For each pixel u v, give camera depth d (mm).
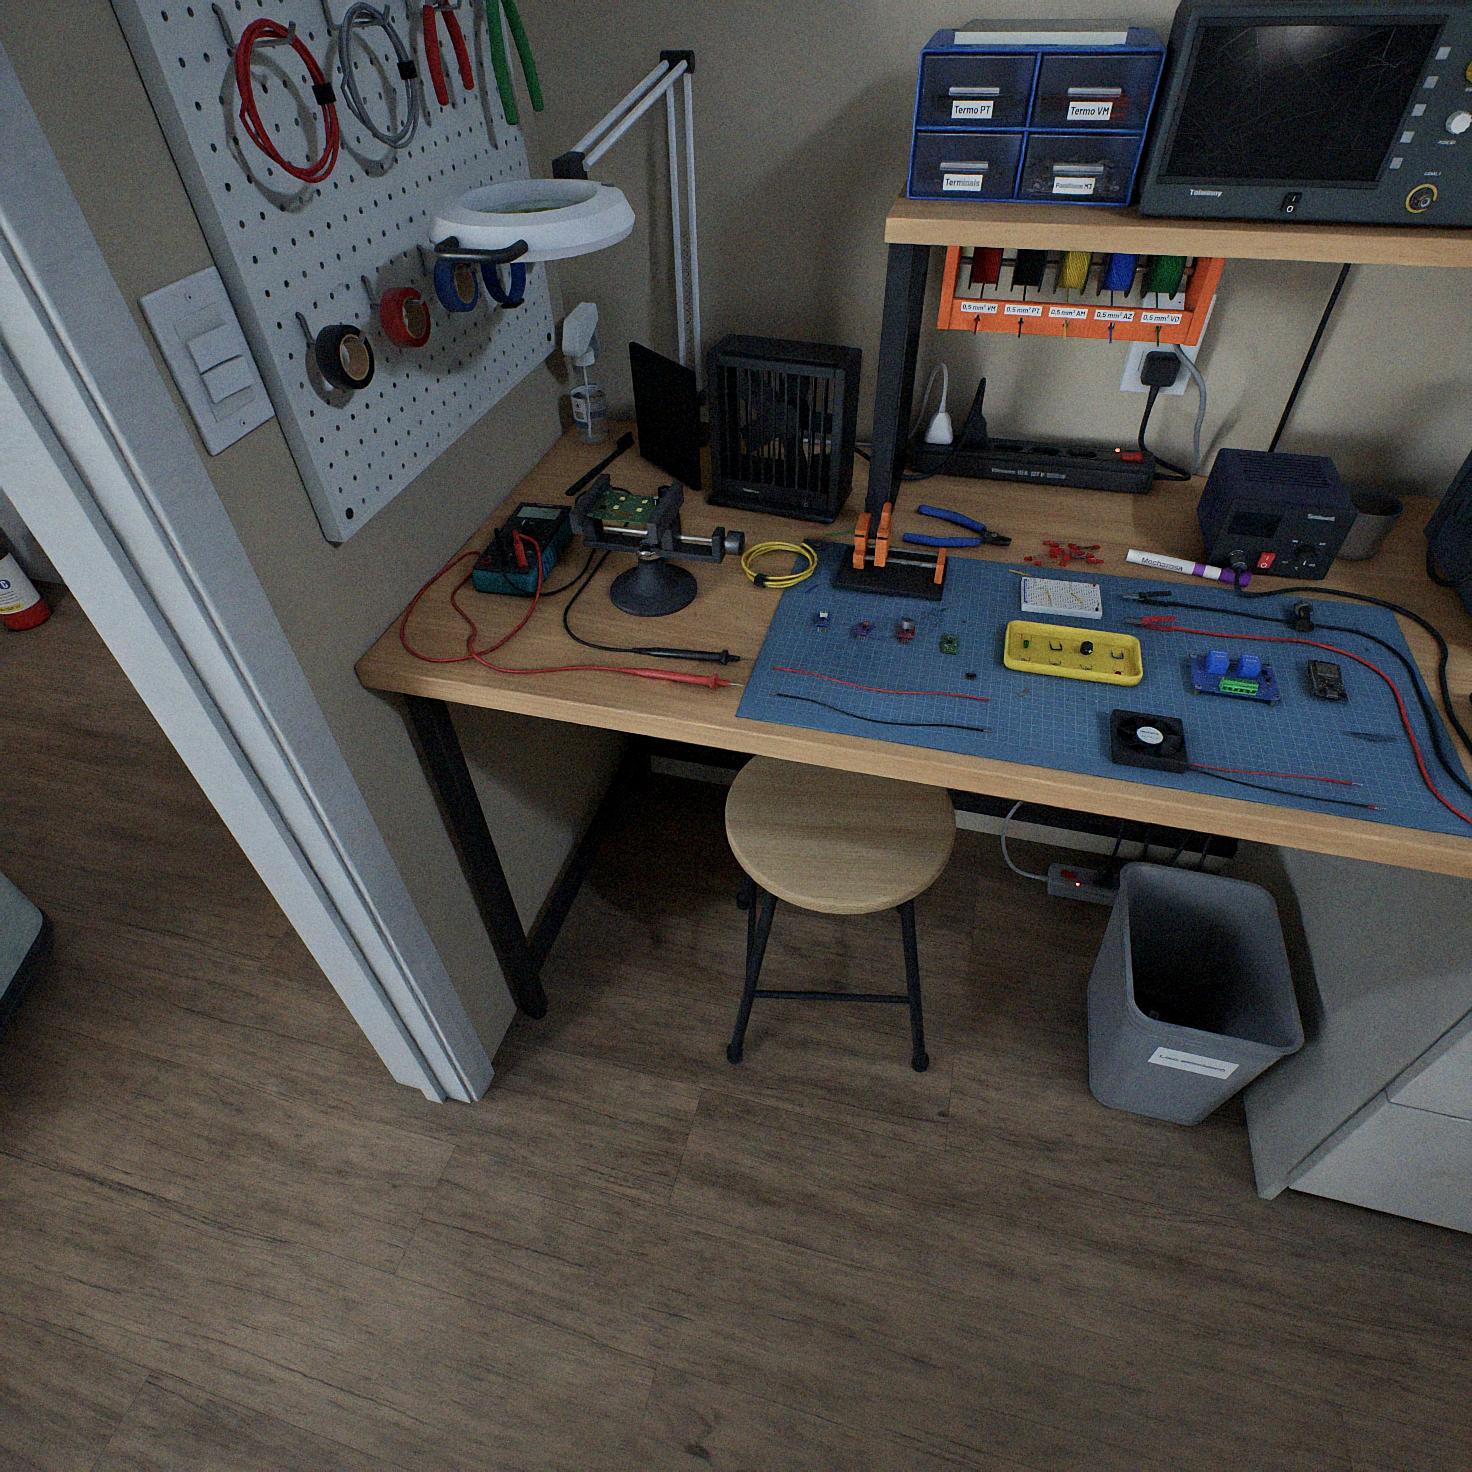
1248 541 959
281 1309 1185
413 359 900
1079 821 1594
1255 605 941
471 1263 1218
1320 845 733
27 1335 1172
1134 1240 1214
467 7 892
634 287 1199
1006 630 907
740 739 835
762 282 1150
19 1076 1436
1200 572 978
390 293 803
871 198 1052
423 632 955
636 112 876
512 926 1294
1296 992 1237
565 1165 1309
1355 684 845
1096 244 793
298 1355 1146
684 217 1122
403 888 1061
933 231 820
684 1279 1196
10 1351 1159
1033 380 1143
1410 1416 1067
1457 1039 888
